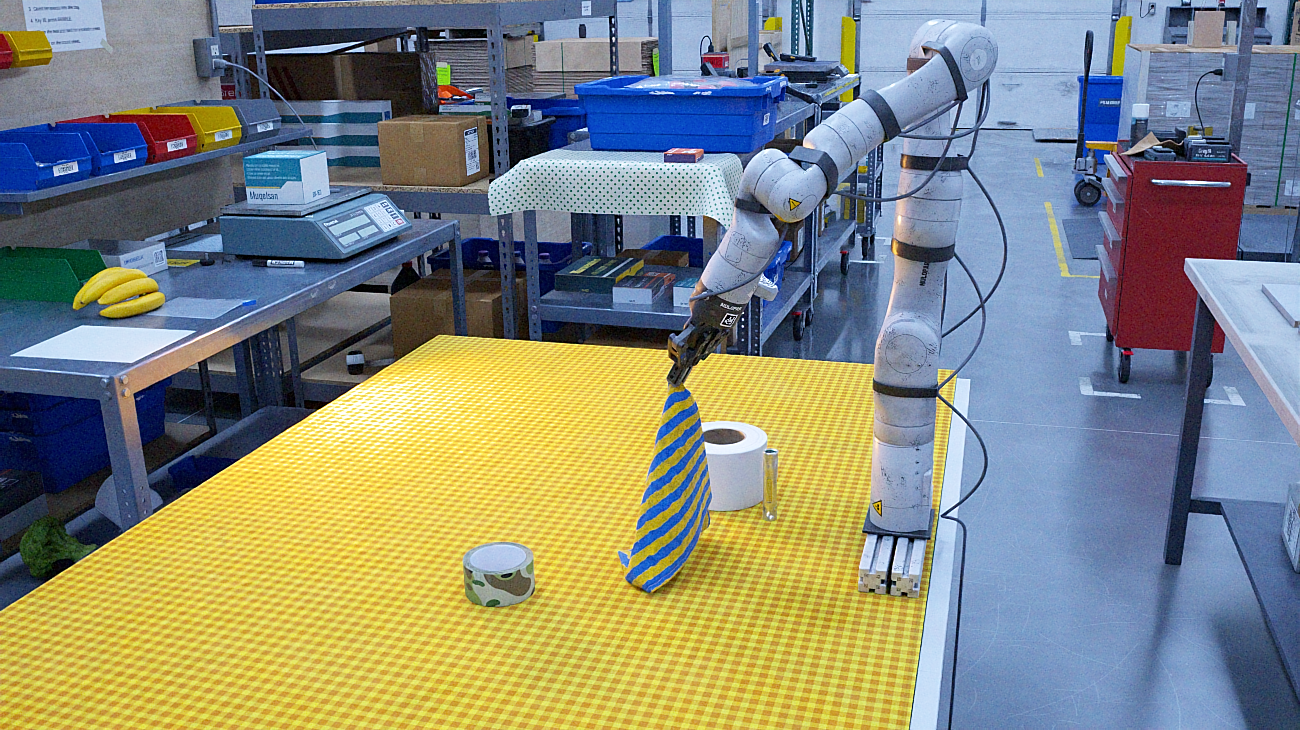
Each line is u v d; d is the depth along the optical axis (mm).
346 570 1795
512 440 2302
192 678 1513
